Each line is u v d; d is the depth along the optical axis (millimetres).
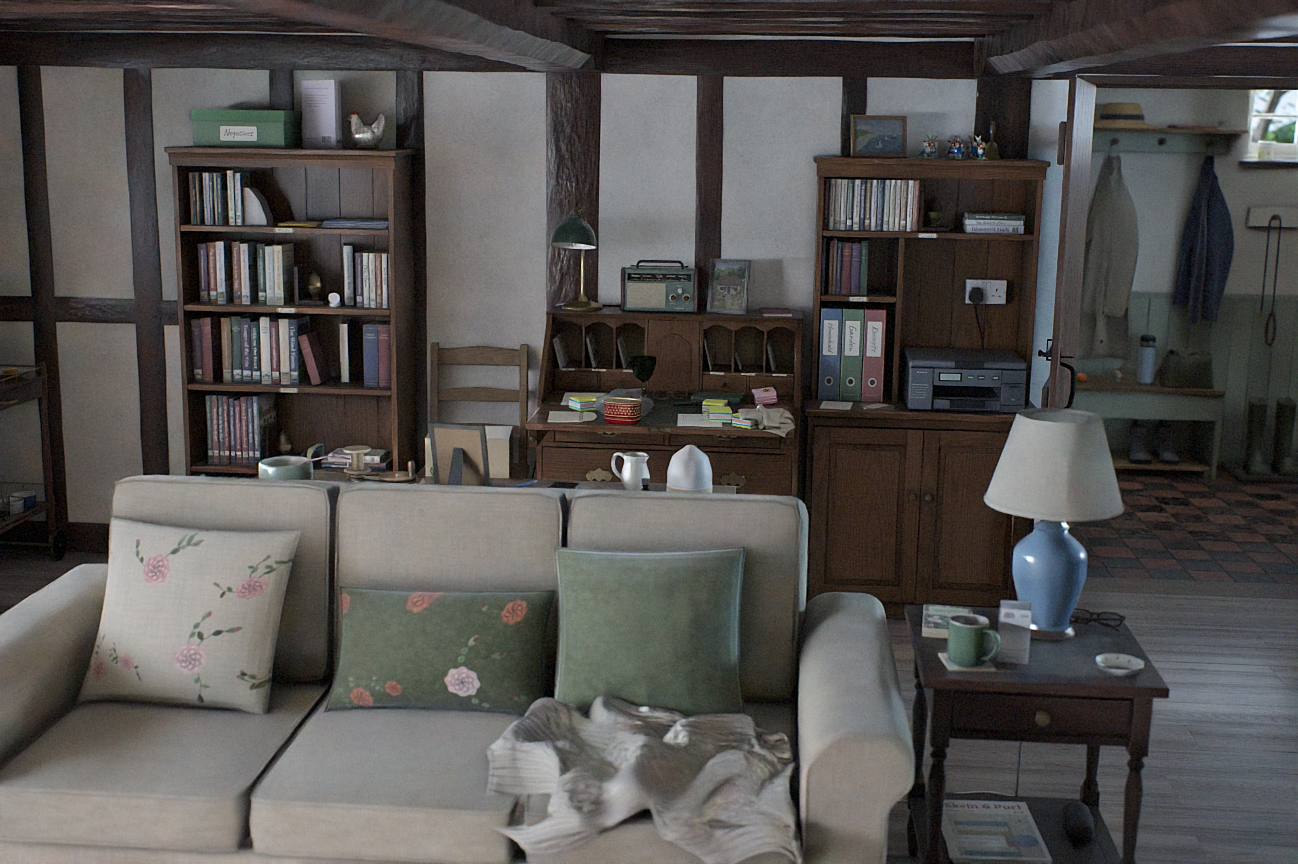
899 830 3987
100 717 3471
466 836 3083
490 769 3168
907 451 5516
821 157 5532
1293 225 8042
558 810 3055
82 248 6114
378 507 3681
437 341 6068
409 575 3674
